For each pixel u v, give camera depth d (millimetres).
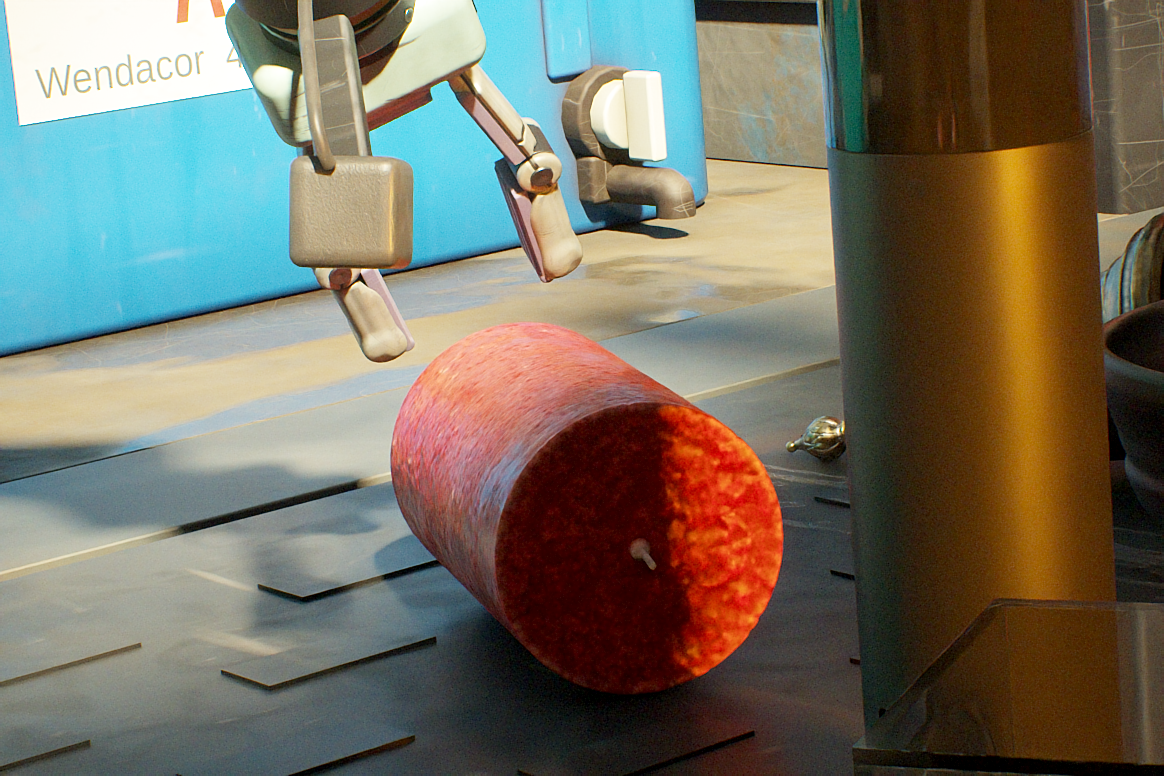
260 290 1291
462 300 1264
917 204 583
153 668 802
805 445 955
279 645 813
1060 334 591
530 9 1359
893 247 588
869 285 594
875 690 617
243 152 1278
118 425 1087
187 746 738
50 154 1224
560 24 1365
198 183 1267
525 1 1357
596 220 1396
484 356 806
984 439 590
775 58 1535
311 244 681
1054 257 587
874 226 590
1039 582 597
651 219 1421
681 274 1281
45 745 743
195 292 1272
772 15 1530
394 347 834
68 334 1239
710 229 1382
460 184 1347
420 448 802
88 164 1235
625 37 1394
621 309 1219
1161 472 703
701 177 1434
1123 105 1325
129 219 1249
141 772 722
